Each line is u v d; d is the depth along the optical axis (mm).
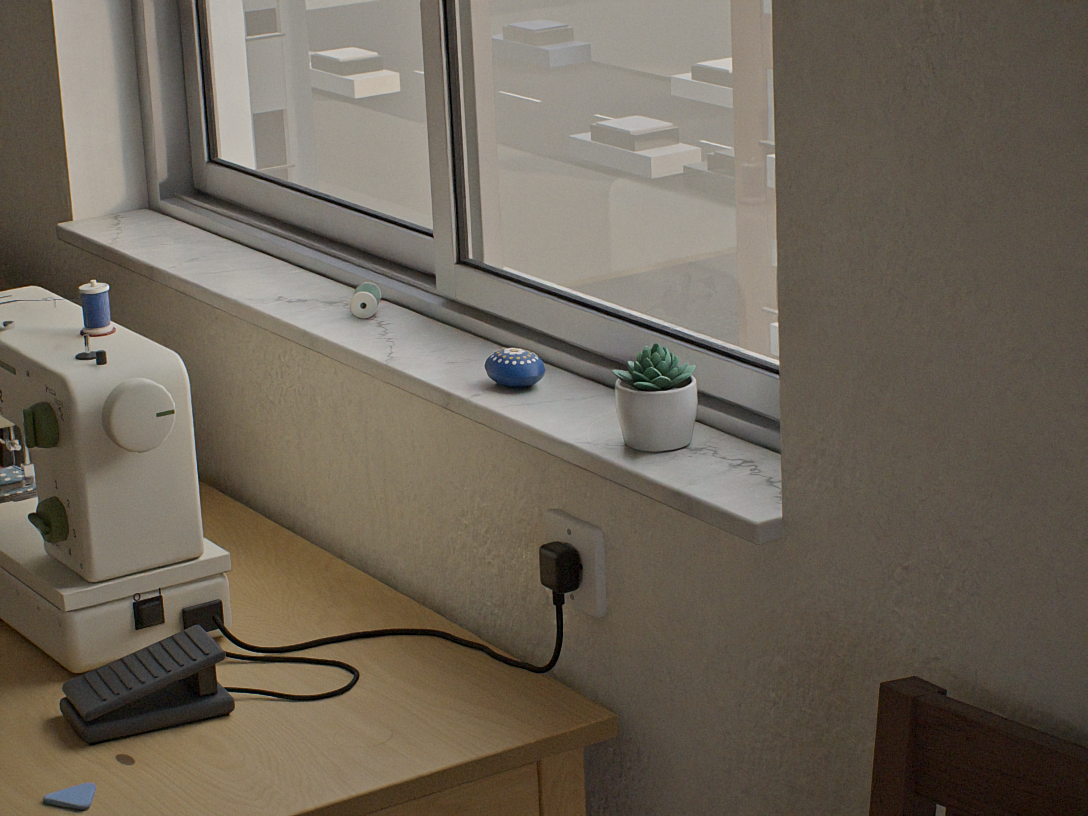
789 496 2120
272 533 2836
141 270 3056
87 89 3238
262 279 2942
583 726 2331
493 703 2382
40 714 2403
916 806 1937
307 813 2193
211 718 2376
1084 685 1867
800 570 2128
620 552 2351
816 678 2138
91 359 2460
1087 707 1869
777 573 2155
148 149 3282
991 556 1925
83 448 2420
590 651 2428
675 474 2246
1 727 2379
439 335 2692
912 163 1912
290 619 2598
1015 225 1833
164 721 2353
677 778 2345
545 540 2457
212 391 3018
